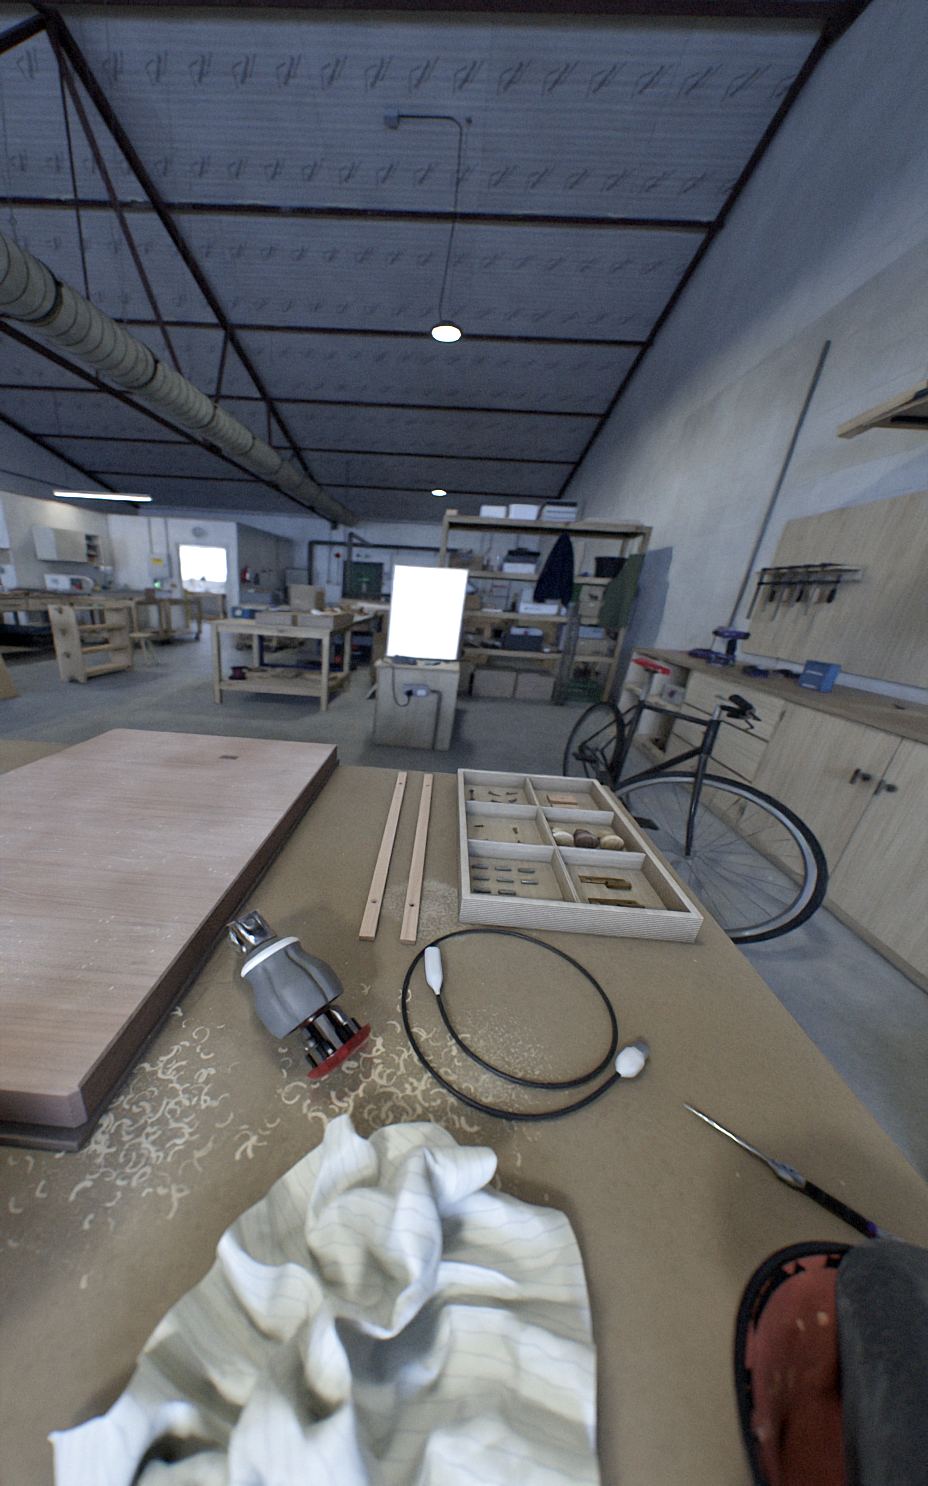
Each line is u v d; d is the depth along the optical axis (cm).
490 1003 36.5
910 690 189.6
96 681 438.1
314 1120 27.8
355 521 1028.2
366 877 51.4
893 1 243.9
